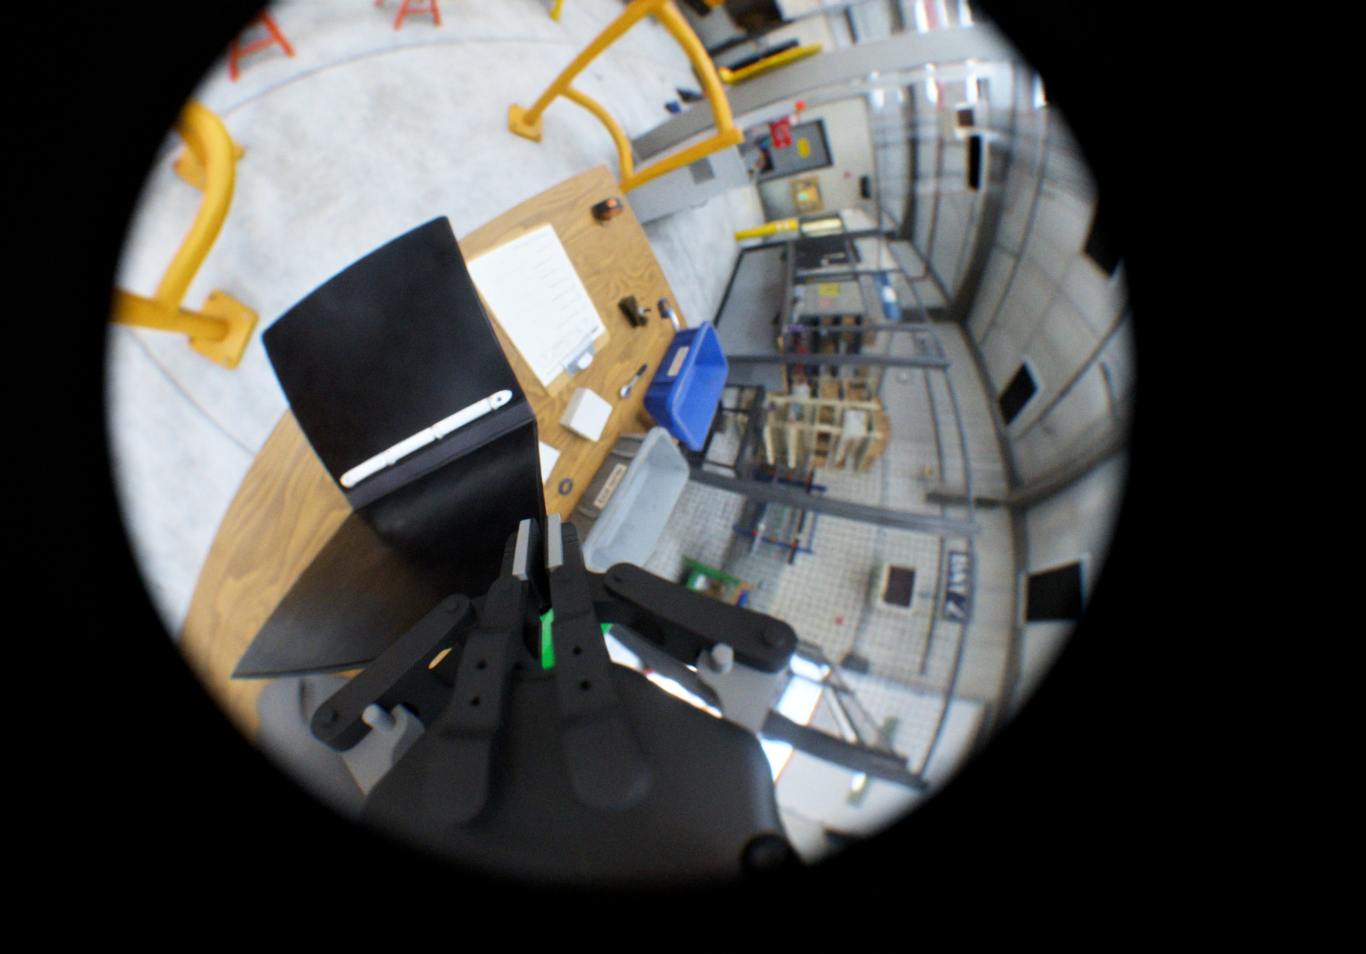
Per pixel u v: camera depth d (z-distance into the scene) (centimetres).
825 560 363.5
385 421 24.6
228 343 34.1
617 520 70.9
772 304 271.9
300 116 33.5
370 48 39.6
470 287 25.9
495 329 43.5
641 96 189.6
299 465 20.5
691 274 266.1
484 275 40.5
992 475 224.9
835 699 92.8
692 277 267.9
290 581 16.2
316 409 20.7
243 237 33.0
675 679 96.5
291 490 19.2
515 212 43.5
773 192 552.7
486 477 20.3
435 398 26.6
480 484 19.5
